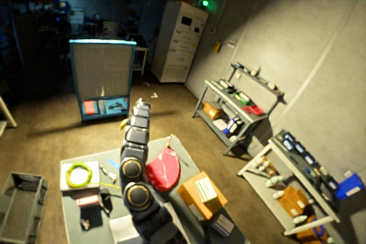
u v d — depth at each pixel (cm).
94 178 53.6
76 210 41.4
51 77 217.1
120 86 157.9
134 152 28.4
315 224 83.6
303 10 105.8
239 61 209.9
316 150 127.1
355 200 78.9
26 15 178.3
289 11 120.8
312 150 131.7
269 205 133.6
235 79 224.4
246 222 124.5
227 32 214.9
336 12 75.6
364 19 54.7
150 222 19.8
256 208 141.2
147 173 65.4
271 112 179.2
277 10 133.5
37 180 86.5
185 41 260.1
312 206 126.6
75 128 154.3
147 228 19.0
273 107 175.4
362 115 77.5
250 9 166.1
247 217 129.7
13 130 109.5
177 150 85.3
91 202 42.8
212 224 52.8
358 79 76.4
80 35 252.3
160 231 19.8
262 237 111.3
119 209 49.0
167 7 234.0
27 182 82.9
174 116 239.1
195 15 225.5
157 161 72.8
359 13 56.5
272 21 145.2
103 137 160.8
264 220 129.1
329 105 109.3
